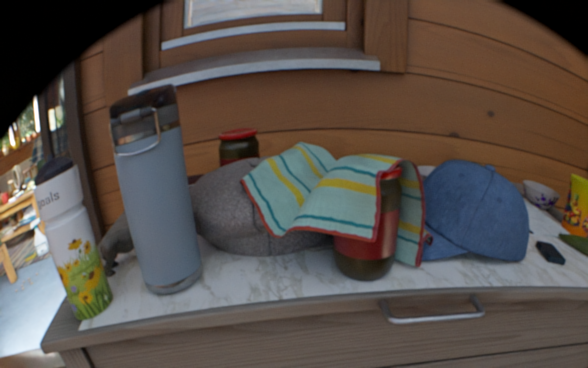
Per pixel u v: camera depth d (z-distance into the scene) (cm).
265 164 40.8
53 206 27.5
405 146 81.7
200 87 61.4
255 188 39.5
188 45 53.0
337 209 35.3
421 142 81.1
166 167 30.7
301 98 68.9
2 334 124.4
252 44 57.1
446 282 43.9
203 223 42.0
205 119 68.1
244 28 53.8
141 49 47.3
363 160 34.7
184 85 59.8
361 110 73.2
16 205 168.0
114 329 37.8
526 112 73.5
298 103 69.8
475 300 42.8
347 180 33.9
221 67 55.2
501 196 40.8
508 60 61.1
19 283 158.2
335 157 82.0
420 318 40.0
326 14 54.2
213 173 44.9
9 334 124.1
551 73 62.0
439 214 45.1
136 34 43.3
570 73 60.5
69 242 31.4
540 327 53.8
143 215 33.0
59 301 139.7
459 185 42.2
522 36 53.9
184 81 55.5
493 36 55.6
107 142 64.2
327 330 47.3
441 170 44.4
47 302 140.0
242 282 43.1
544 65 60.3
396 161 33.2
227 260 46.9
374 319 47.3
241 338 45.8
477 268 46.8
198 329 43.5
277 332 46.2
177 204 34.4
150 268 38.0
